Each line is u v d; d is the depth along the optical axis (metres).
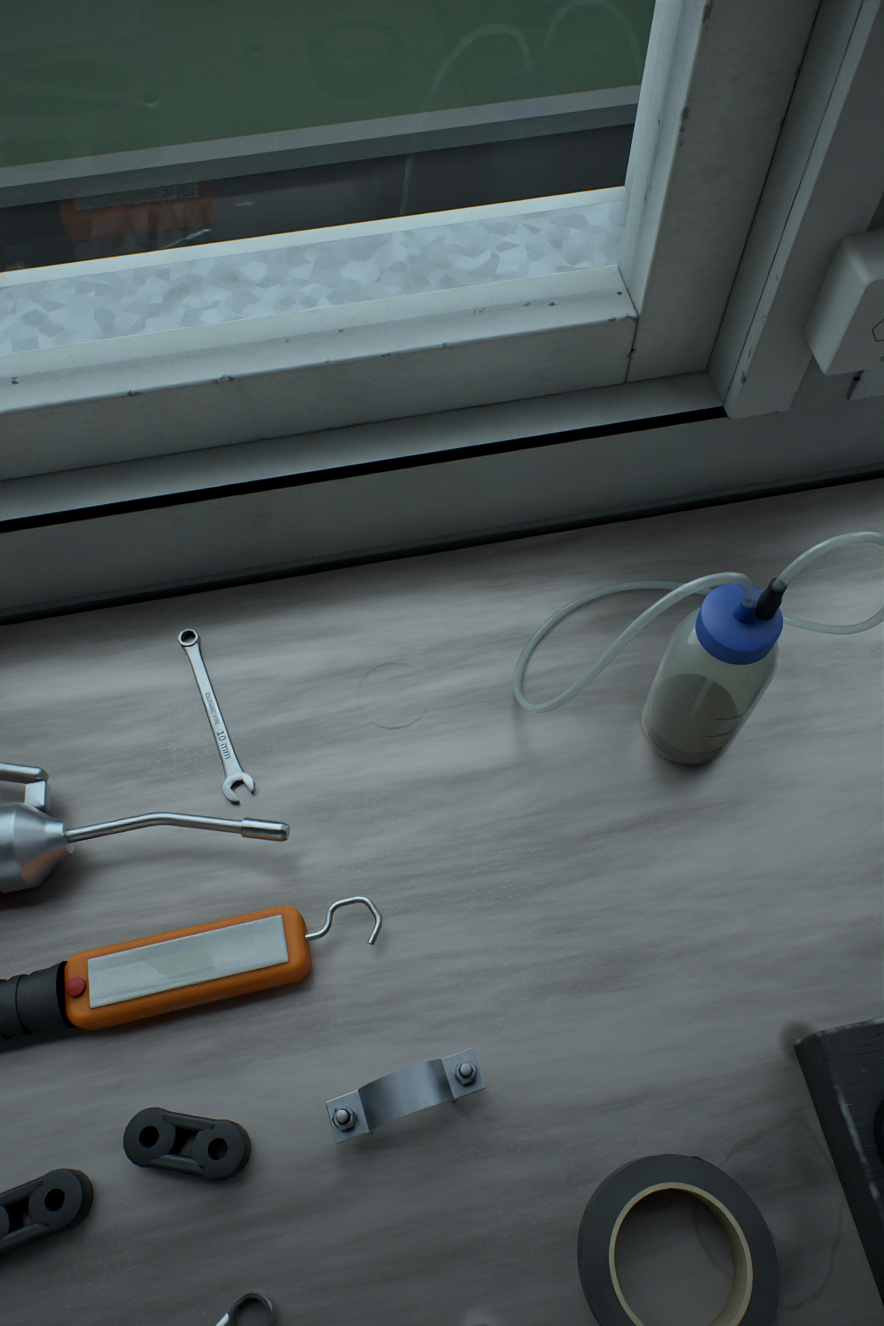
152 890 0.683
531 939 0.664
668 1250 0.575
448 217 0.874
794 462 0.827
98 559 0.760
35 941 0.667
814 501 0.840
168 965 0.624
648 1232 0.580
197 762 0.730
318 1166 0.599
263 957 0.626
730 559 0.812
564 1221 0.583
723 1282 0.567
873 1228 0.552
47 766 0.730
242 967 0.623
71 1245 0.580
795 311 0.664
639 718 0.743
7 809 0.658
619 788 0.715
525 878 0.684
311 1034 0.636
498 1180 0.594
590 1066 0.624
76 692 0.760
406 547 0.828
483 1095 0.617
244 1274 0.572
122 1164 0.601
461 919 0.671
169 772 0.726
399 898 0.678
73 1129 0.611
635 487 0.815
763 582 0.801
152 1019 0.642
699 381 0.774
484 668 0.765
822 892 0.676
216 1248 0.579
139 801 0.715
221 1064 0.628
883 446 0.832
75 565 0.761
